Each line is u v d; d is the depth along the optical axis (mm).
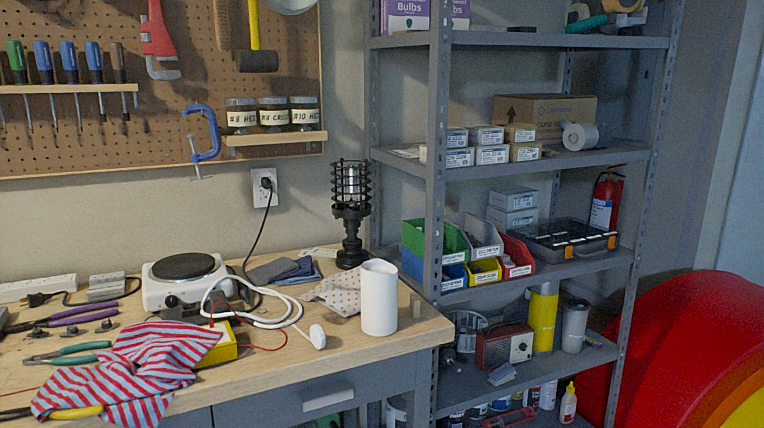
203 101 1309
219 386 897
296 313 1148
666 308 1994
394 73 1545
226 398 909
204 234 1431
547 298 1598
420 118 1626
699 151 2418
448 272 1420
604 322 2932
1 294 1186
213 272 1218
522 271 1410
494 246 1346
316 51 1399
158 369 863
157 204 1355
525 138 1308
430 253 1246
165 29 1183
